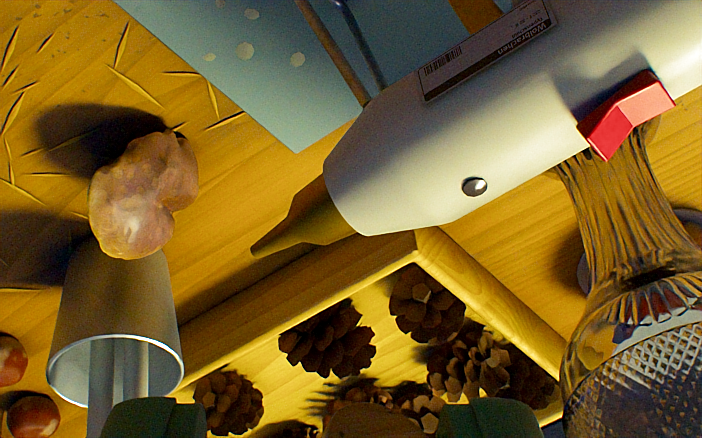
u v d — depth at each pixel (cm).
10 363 53.8
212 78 43.5
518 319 56.3
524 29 26.6
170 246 51.4
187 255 52.1
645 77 25.5
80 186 47.6
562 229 54.3
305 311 51.1
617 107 25.9
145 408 12.4
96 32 41.4
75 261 49.5
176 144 44.9
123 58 42.5
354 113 45.9
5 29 40.8
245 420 58.1
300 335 53.1
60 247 50.5
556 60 26.1
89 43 41.7
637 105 25.9
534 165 27.7
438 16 42.6
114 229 43.5
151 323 46.6
